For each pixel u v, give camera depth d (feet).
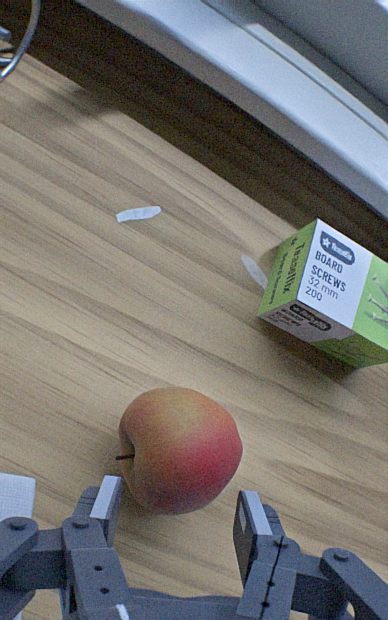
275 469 1.000
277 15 1.020
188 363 0.979
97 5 0.894
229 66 0.927
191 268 1.033
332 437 1.075
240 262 1.087
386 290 1.035
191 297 1.017
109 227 0.981
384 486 1.103
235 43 0.950
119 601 0.317
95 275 0.945
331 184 1.264
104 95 1.052
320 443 1.059
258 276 1.094
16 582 0.410
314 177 1.245
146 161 1.053
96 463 0.861
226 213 1.104
